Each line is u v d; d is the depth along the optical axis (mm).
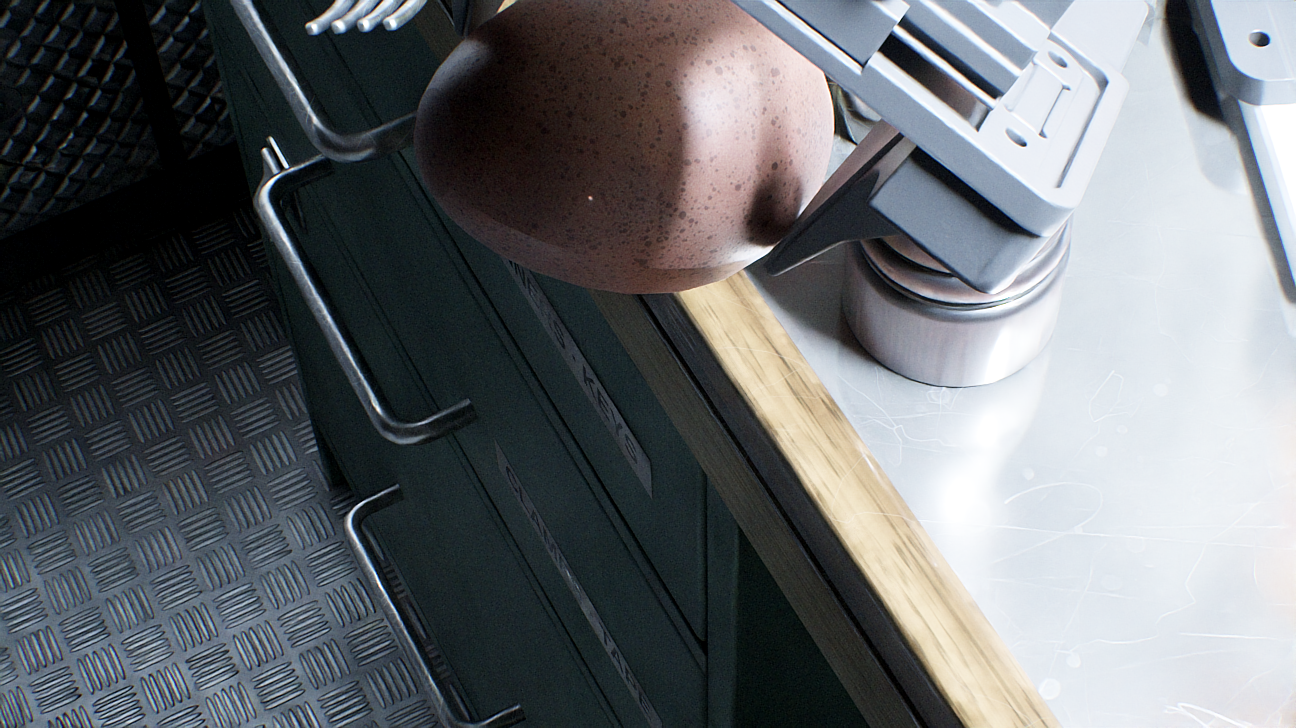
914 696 479
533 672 1085
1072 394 534
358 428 1319
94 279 1713
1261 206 566
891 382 538
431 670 1188
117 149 1645
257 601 1541
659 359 558
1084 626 497
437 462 1091
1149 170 574
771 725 758
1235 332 543
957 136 265
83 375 1659
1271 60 565
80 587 1551
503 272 777
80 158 1633
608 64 364
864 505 487
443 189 374
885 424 531
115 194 1690
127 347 1673
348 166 981
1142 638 494
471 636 1237
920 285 508
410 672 1505
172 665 1513
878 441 528
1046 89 287
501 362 845
